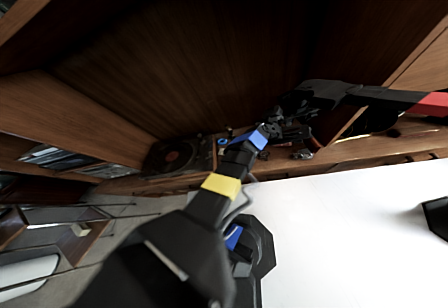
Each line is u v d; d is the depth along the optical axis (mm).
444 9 163
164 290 75
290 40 398
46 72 447
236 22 353
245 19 348
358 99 219
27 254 1543
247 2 320
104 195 1849
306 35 388
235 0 316
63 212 1896
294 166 513
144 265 89
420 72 237
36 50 308
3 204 1349
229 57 434
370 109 417
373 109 408
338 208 358
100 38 370
